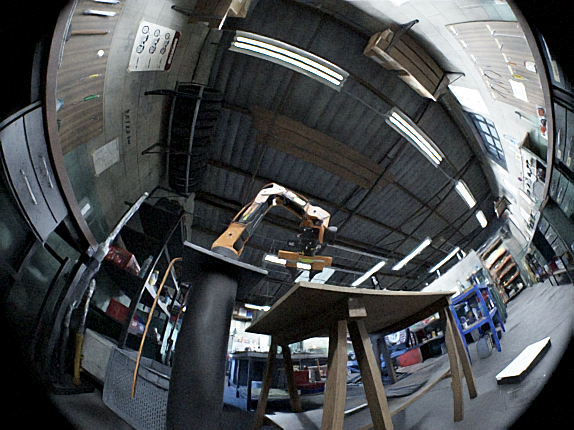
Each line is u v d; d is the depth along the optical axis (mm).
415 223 4273
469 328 857
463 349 435
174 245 1759
